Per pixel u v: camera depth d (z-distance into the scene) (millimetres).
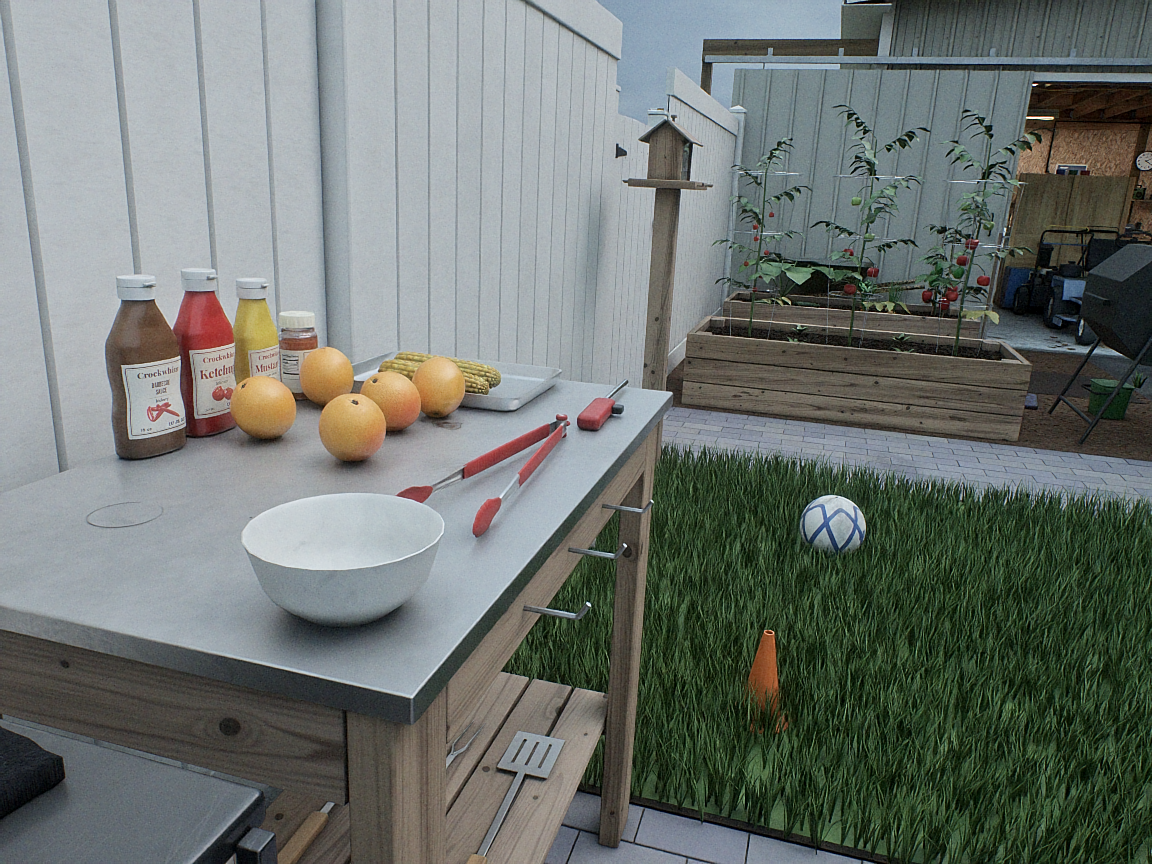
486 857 1195
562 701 1568
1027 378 4384
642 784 1753
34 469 1055
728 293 7906
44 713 673
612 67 3361
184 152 1231
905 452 4196
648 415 1270
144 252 1182
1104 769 1760
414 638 620
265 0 1359
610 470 1030
